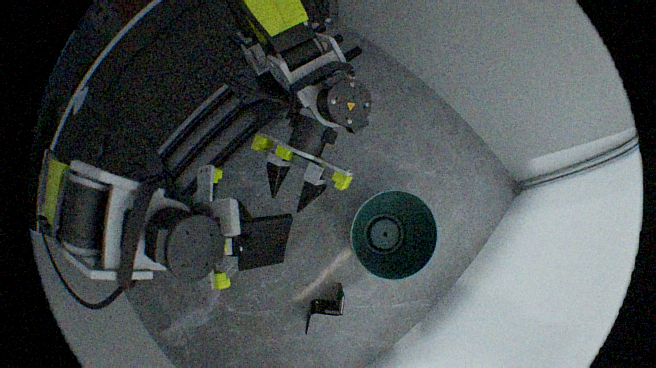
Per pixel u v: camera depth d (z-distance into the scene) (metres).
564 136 0.274
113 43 1.307
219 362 0.410
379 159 0.500
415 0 0.341
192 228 0.141
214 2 1.834
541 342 0.145
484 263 0.409
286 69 0.230
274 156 0.325
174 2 1.605
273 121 0.517
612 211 0.132
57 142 1.144
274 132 0.512
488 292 0.326
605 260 0.113
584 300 0.119
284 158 0.309
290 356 0.420
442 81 0.483
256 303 0.443
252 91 0.234
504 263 0.347
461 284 0.423
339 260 0.462
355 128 0.252
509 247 0.368
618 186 0.128
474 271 0.419
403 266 0.403
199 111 0.530
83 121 1.549
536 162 0.388
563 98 0.229
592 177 0.218
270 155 0.327
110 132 1.527
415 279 0.454
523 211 0.405
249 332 0.430
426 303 0.443
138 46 1.689
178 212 0.147
